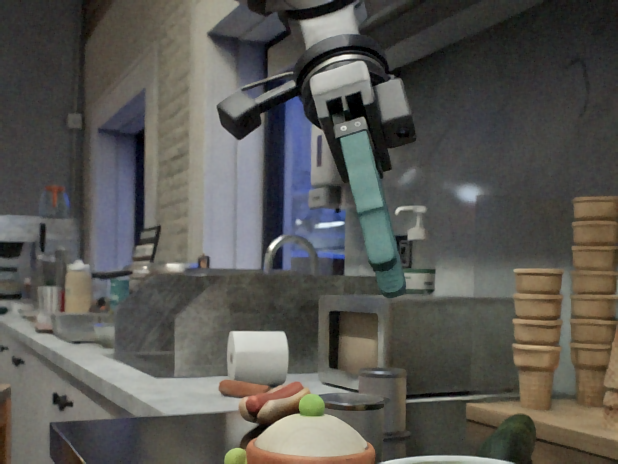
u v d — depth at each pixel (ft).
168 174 12.456
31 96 18.659
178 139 11.959
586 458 2.413
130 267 9.466
